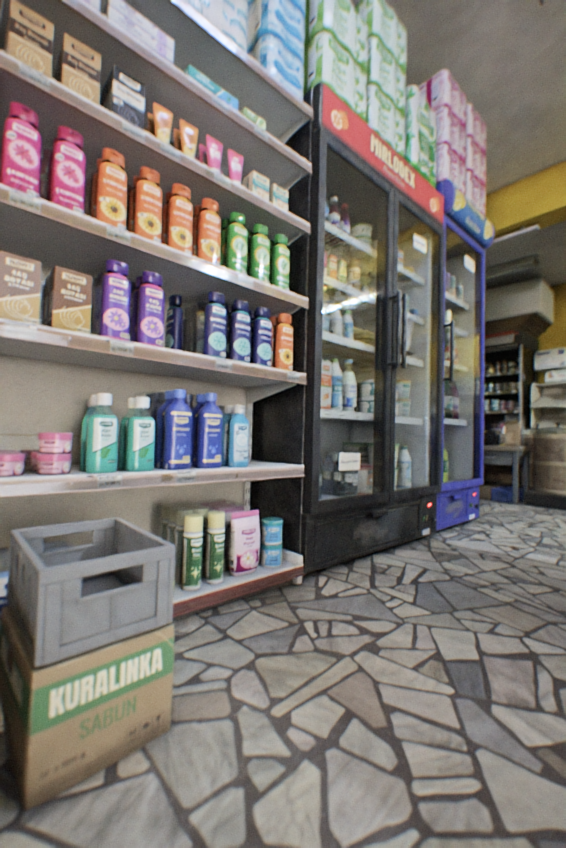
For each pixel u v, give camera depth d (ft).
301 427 4.936
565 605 4.283
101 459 3.233
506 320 17.989
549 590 4.706
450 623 3.788
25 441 3.752
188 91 3.767
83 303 3.145
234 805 1.870
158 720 2.266
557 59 7.834
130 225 3.613
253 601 4.165
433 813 1.857
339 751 2.208
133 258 3.623
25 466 3.359
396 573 5.153
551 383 17.540
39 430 3.831
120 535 2.929
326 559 5.039
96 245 3.388
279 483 5.214
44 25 2.971
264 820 1.801
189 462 3.785
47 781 1.861
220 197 4.190
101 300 3.300
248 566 4.217
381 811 1.860
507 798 1.946
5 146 2.824
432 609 4.090
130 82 3.420
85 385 4.119
